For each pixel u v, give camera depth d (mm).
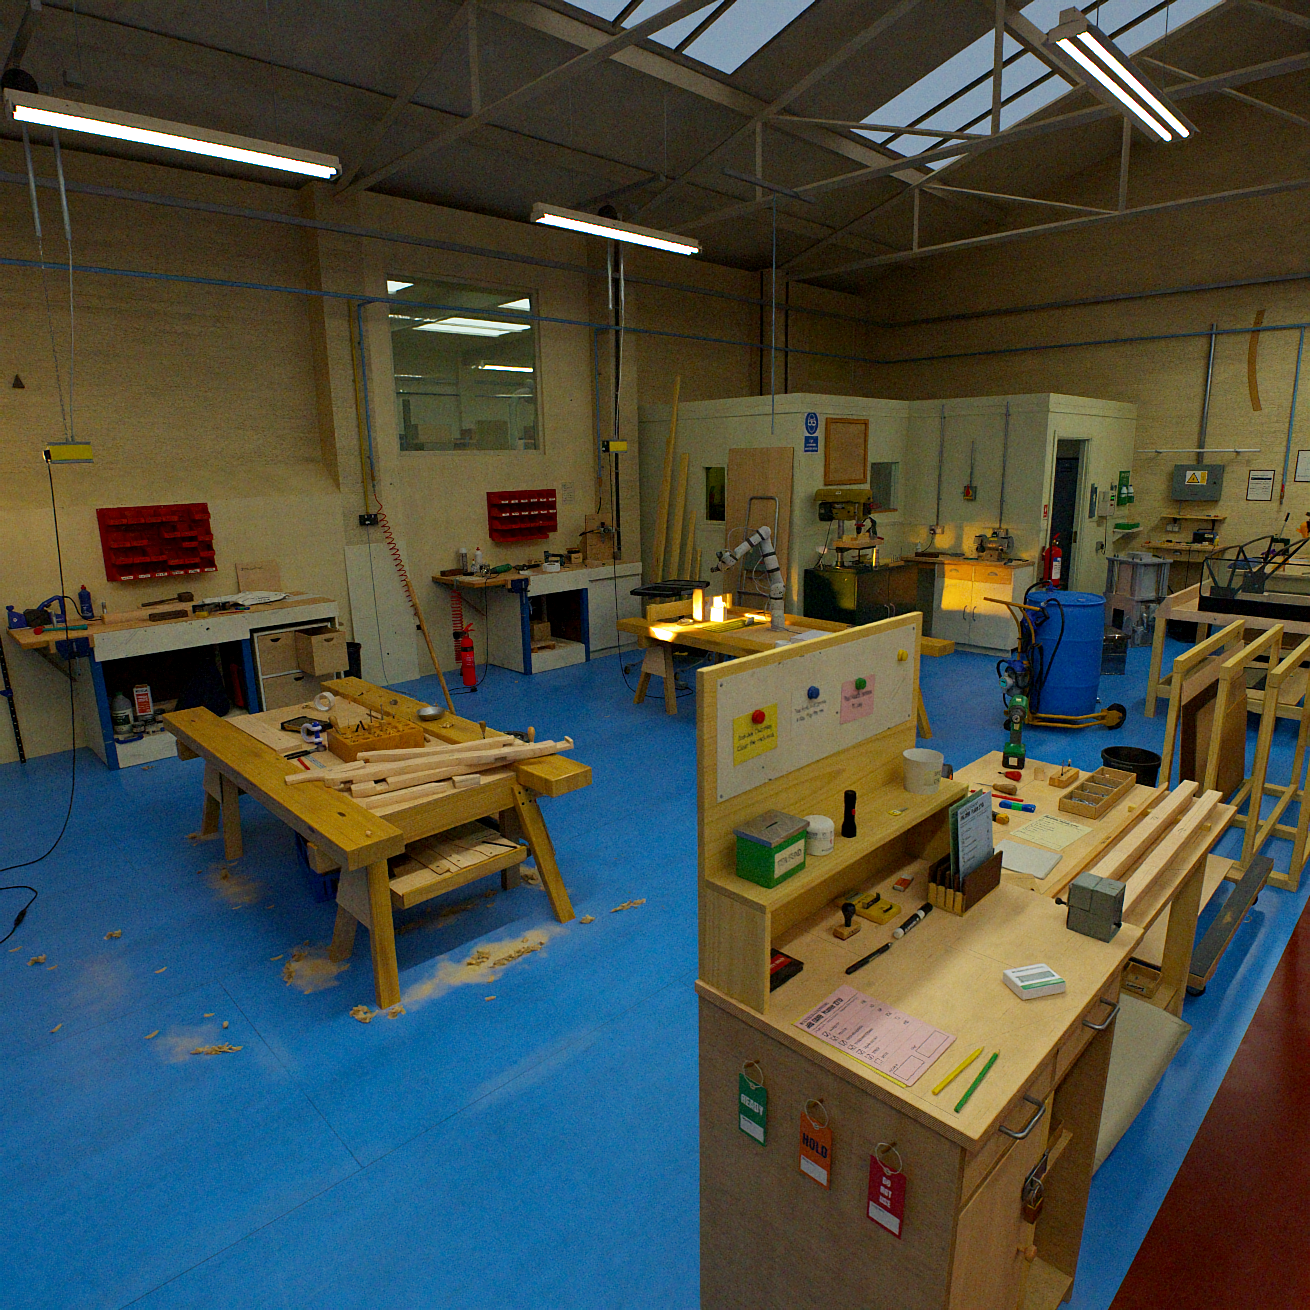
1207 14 6346
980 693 6669
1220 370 8614
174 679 6071
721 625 6320
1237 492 8703
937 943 1569
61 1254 1958
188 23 4708
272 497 6396
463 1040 2745
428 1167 2235
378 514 7020
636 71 5836
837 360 11259
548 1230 2041
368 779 3215
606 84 6131
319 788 3178
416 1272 1929
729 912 1392
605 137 6781
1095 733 5654
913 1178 1208
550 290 7858
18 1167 2214
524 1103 2465
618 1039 2741
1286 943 3159
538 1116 2414
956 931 1608
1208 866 3510
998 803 2580
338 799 3070
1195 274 8614
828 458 7639
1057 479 9585
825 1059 1280
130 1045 2718
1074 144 8568
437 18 5136
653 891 3696
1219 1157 2189
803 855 1436
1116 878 2045
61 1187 2153
